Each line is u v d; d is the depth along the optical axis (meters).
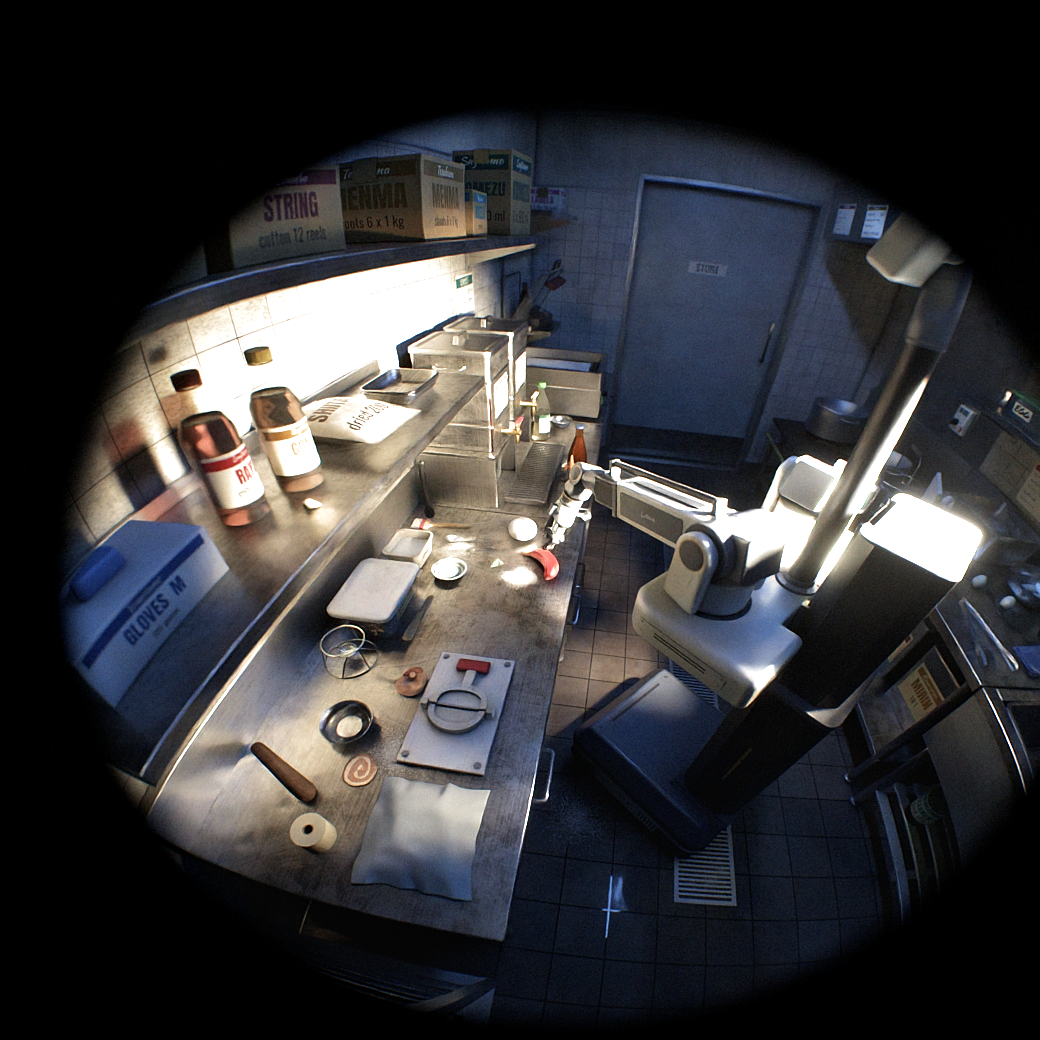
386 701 0.919
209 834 0.664
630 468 0.918
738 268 2.616
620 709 1.522
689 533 0.689
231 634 0.435
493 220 1.282
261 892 0.871
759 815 1.490
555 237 2.515
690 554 0.693
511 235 1.326
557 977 1.082
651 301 2.832
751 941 1.169
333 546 0.587
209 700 0.395
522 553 1.319
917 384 0.549
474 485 1.462
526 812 0.765
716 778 1.148
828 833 1.438
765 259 2.553
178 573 0.431
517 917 1.209
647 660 2.011
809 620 0.772
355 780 0.777
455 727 0.848
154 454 0.567
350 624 1.049
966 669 1.096
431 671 0.986
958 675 1.334
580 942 1.164
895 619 0.632
